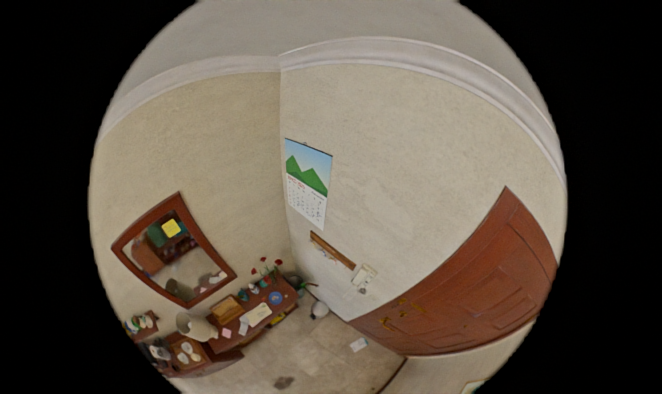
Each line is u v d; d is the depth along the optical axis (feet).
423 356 2.345
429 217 1.247
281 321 4.783
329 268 3.252
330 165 1.818
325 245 2.762
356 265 2.436
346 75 1.122
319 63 1.179
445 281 1.324
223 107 1.333
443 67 0.522
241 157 1.950
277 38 0.705
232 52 0.772
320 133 1.715
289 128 2.047
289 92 1.697
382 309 2.491
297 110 1.772
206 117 1.227
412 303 1.887
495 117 0.448
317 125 1.684
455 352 1.308
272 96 1.765
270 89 1.668
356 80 1.096
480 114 0.544
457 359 1.149
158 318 0.959
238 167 1.992
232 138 1.682
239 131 1.709
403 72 0.796
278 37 0.686
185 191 1.424
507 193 0.552
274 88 1.701
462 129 0.722
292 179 2.552
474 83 0.421
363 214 1.843
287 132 2.119
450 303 1.339
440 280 1.318
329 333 4.604
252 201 2.522
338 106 1.375
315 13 0.353
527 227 0.389
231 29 0.333
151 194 0.956
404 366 2.845
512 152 0.433
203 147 1.402
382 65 0.855
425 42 0.417
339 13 0.345
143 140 0.610
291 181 2.603
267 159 2.347
